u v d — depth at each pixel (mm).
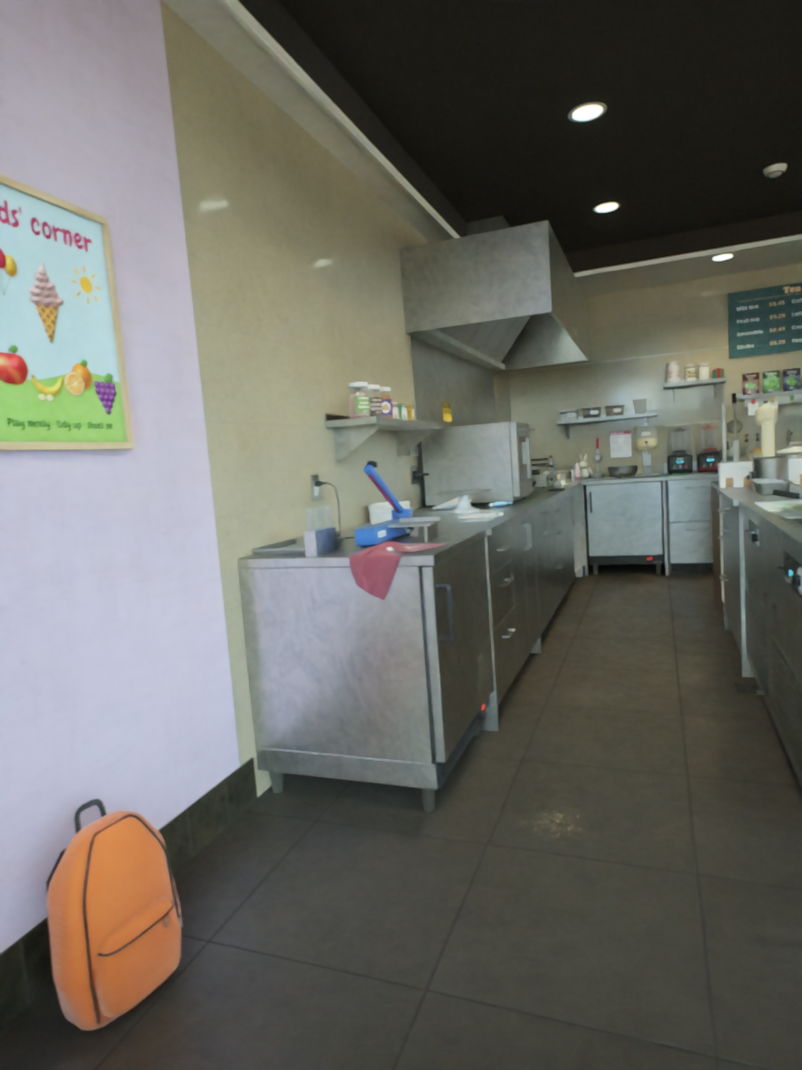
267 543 2641
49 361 1701
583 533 6366
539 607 4071
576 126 3631
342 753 2386
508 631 3226
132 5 2044
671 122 3672
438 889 1909
